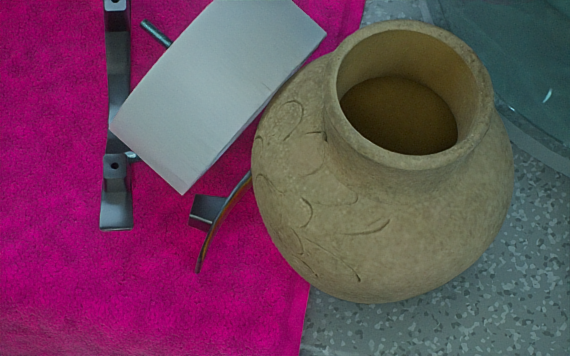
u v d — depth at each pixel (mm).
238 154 644
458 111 529
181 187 579
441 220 522
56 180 636
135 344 611
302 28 568
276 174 533
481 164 533
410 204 519
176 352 611
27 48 673
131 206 607
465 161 526
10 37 676
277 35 557
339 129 496
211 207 614
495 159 538
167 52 546
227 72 546
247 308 604
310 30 572
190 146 557
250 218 627
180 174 570
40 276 609
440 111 593
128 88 655
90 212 628
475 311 610
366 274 527
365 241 519
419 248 521
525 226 631
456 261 532
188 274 613
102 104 657
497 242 627
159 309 604
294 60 555
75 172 639
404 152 618
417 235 520
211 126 550
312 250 529
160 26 680
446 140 600
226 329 600
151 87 551
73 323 610
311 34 570
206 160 557
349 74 523
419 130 607
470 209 527
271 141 539
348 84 529
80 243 618
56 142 646
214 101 547
